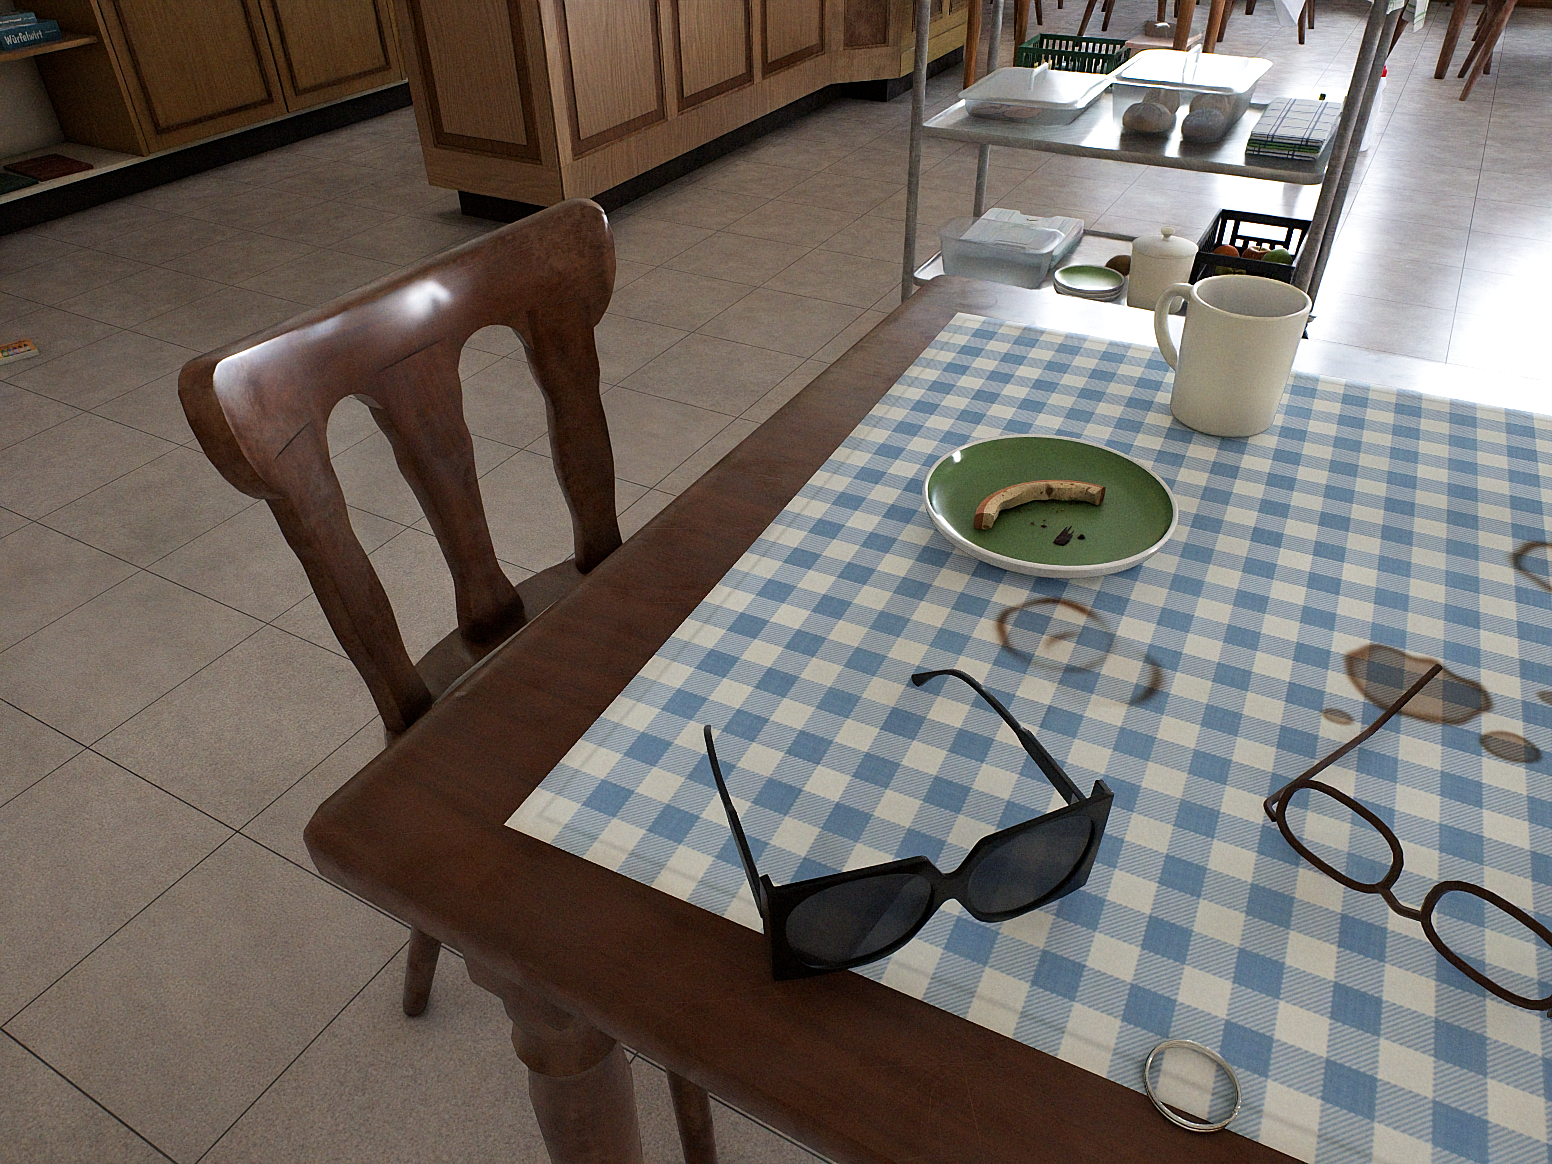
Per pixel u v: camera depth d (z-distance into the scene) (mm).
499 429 2383
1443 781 533
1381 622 631
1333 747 553
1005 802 528
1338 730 562
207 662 1779
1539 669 596
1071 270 2393
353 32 4261
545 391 1083
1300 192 3538
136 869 1446
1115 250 2572
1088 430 815
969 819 520
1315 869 493
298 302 2971
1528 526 705
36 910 1397
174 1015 1275
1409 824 513
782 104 4132
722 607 654
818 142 4104
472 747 565
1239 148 2113
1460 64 4892
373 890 506
